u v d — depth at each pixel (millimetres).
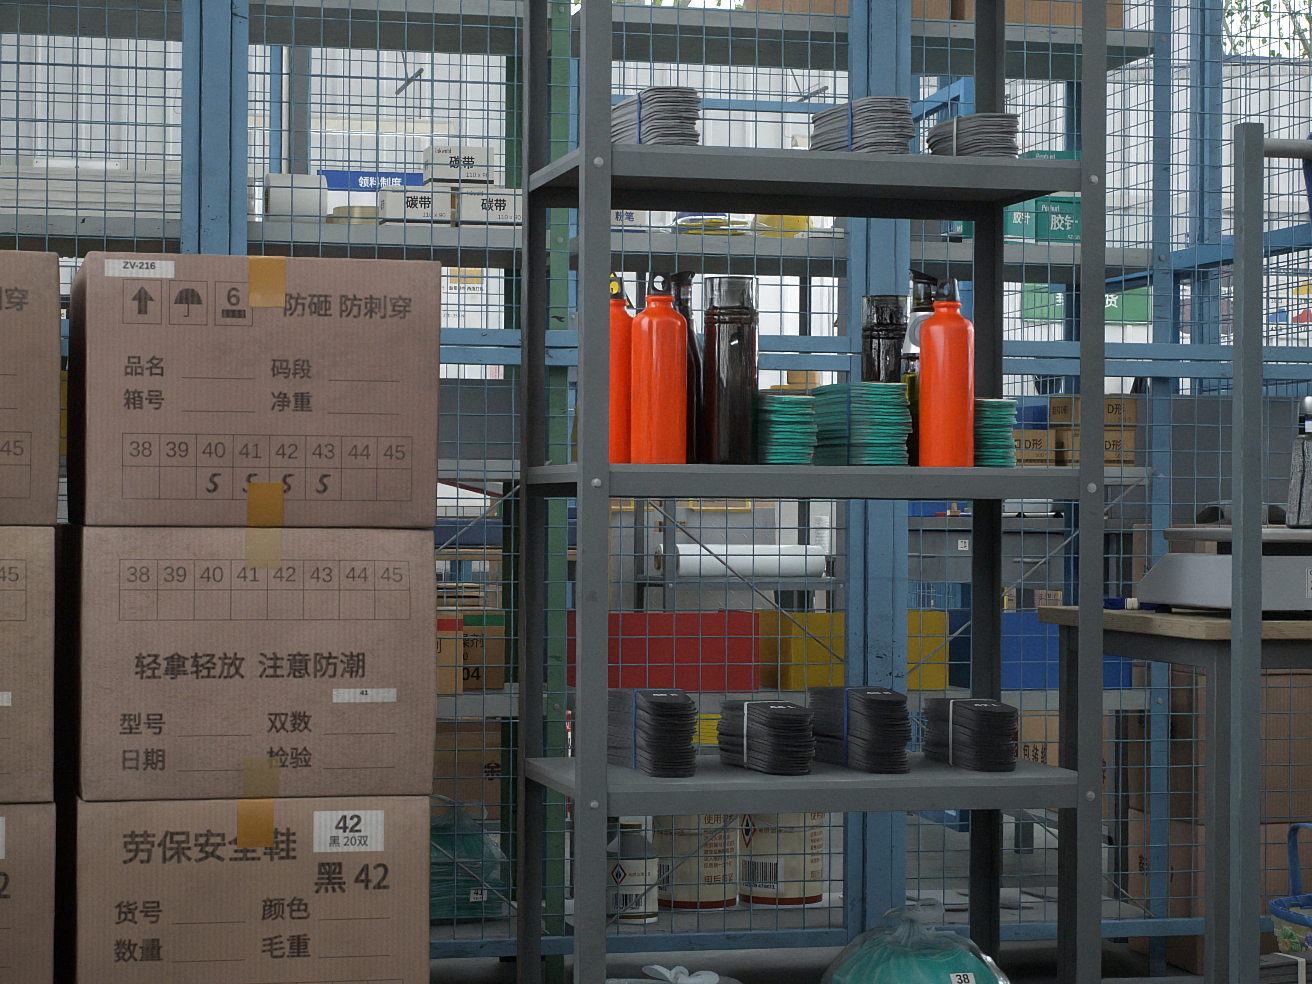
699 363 3923
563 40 5250
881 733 3903
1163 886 5523
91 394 3765
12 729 3738
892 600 5323
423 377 3872
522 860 4086
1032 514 6707
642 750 3889
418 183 8160
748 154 3774
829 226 14176
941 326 3905
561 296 5247
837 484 3800
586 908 3714
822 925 5366
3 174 5068
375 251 5315
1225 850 3791
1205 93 6816
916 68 5805
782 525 14093
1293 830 4348
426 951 3870
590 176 3719
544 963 5656
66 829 4176
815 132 4112
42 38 13276
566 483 4133
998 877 4257
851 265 5317
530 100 4126
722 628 5383
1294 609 3795
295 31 5406
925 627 5477
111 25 5353
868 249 5321
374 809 3854
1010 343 5390
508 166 5179
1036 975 5549
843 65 5772
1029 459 5492
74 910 3883
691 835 5501
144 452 3781
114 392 3772
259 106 13512
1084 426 3880
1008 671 5517
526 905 4120
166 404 3788
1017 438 5488
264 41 5073
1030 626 5529
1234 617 3686
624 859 5361
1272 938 5599
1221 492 6015
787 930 5297
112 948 3772
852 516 5315
